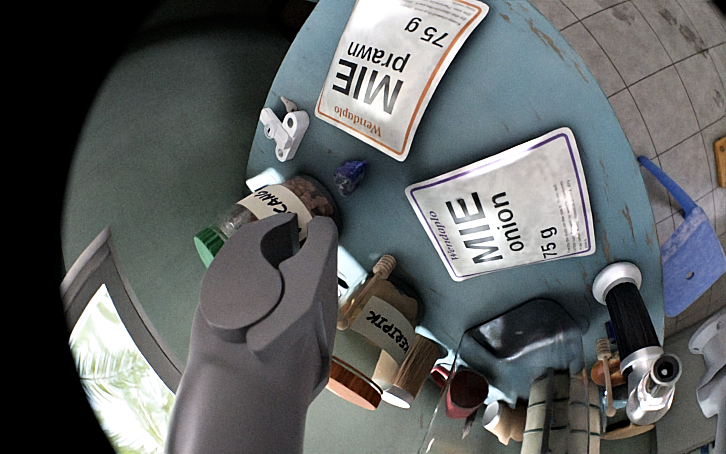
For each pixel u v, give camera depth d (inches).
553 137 5.13
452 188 6.80
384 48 4.45
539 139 5.32
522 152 5.60
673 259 14.87
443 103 5.93
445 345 13.80
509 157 5.80
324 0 3.97
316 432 10.37
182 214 8.65
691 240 12.86
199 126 10.20
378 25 4.04
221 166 11.86
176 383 5.59
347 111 6.26
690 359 26.22
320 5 4.12
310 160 8.72
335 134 7.61
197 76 9.31
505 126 5.80
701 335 6.01
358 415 13.12
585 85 4.18
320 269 3.89
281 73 6.30
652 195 24.48
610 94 19.52
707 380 4.37
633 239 6.12
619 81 17.68
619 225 6.10
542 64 4.30
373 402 7.58
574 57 3.79
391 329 9.18
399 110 5.75
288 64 5.99
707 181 17.24
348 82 5.40
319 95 6.71
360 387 7.15
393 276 11.34
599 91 4.10
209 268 2.82
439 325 12.62
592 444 7.62
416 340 13.58
